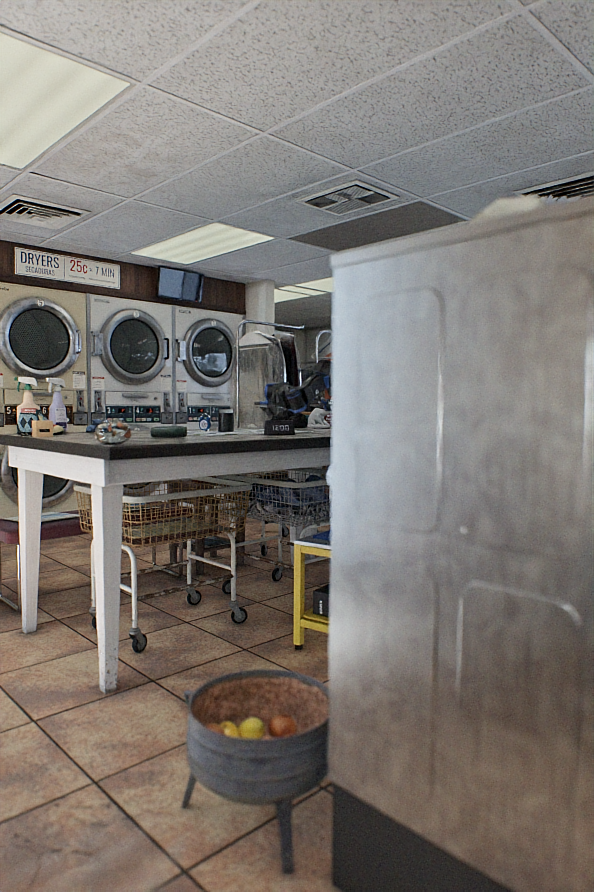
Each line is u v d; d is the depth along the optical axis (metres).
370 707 1.196
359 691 1.215
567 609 0.907
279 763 1.336
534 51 2.061
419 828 1.124
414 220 3.999
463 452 1.029
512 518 0.965
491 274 0.979
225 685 1.650
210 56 2.113
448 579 1.060
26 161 3.039
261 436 2.712
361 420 1.184
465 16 1.879
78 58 2.114
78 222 4.067
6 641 2.654
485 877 1.031
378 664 1.177
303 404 2.331
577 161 2.991
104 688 2.183
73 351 4.844
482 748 1.019
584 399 0.877
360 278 1.177
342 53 2.088
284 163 3.060
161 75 2.238
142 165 3.078
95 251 4.827
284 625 2.888
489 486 0.992
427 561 1.090
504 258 0.962
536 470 0.934
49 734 1.905
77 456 2.221
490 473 0.990
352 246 4.667
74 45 2.045
